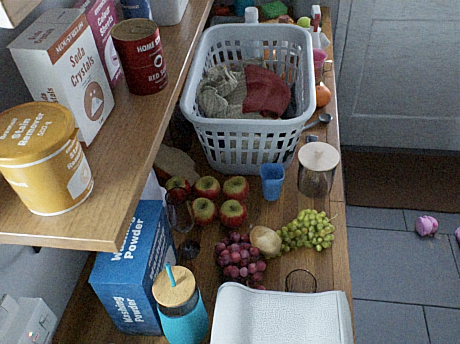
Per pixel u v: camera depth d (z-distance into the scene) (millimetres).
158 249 822
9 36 650
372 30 2042
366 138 2531
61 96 576
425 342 1733
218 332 728
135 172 611
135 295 751
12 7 311
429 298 1867
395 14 1959
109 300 774
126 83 745
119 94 754
